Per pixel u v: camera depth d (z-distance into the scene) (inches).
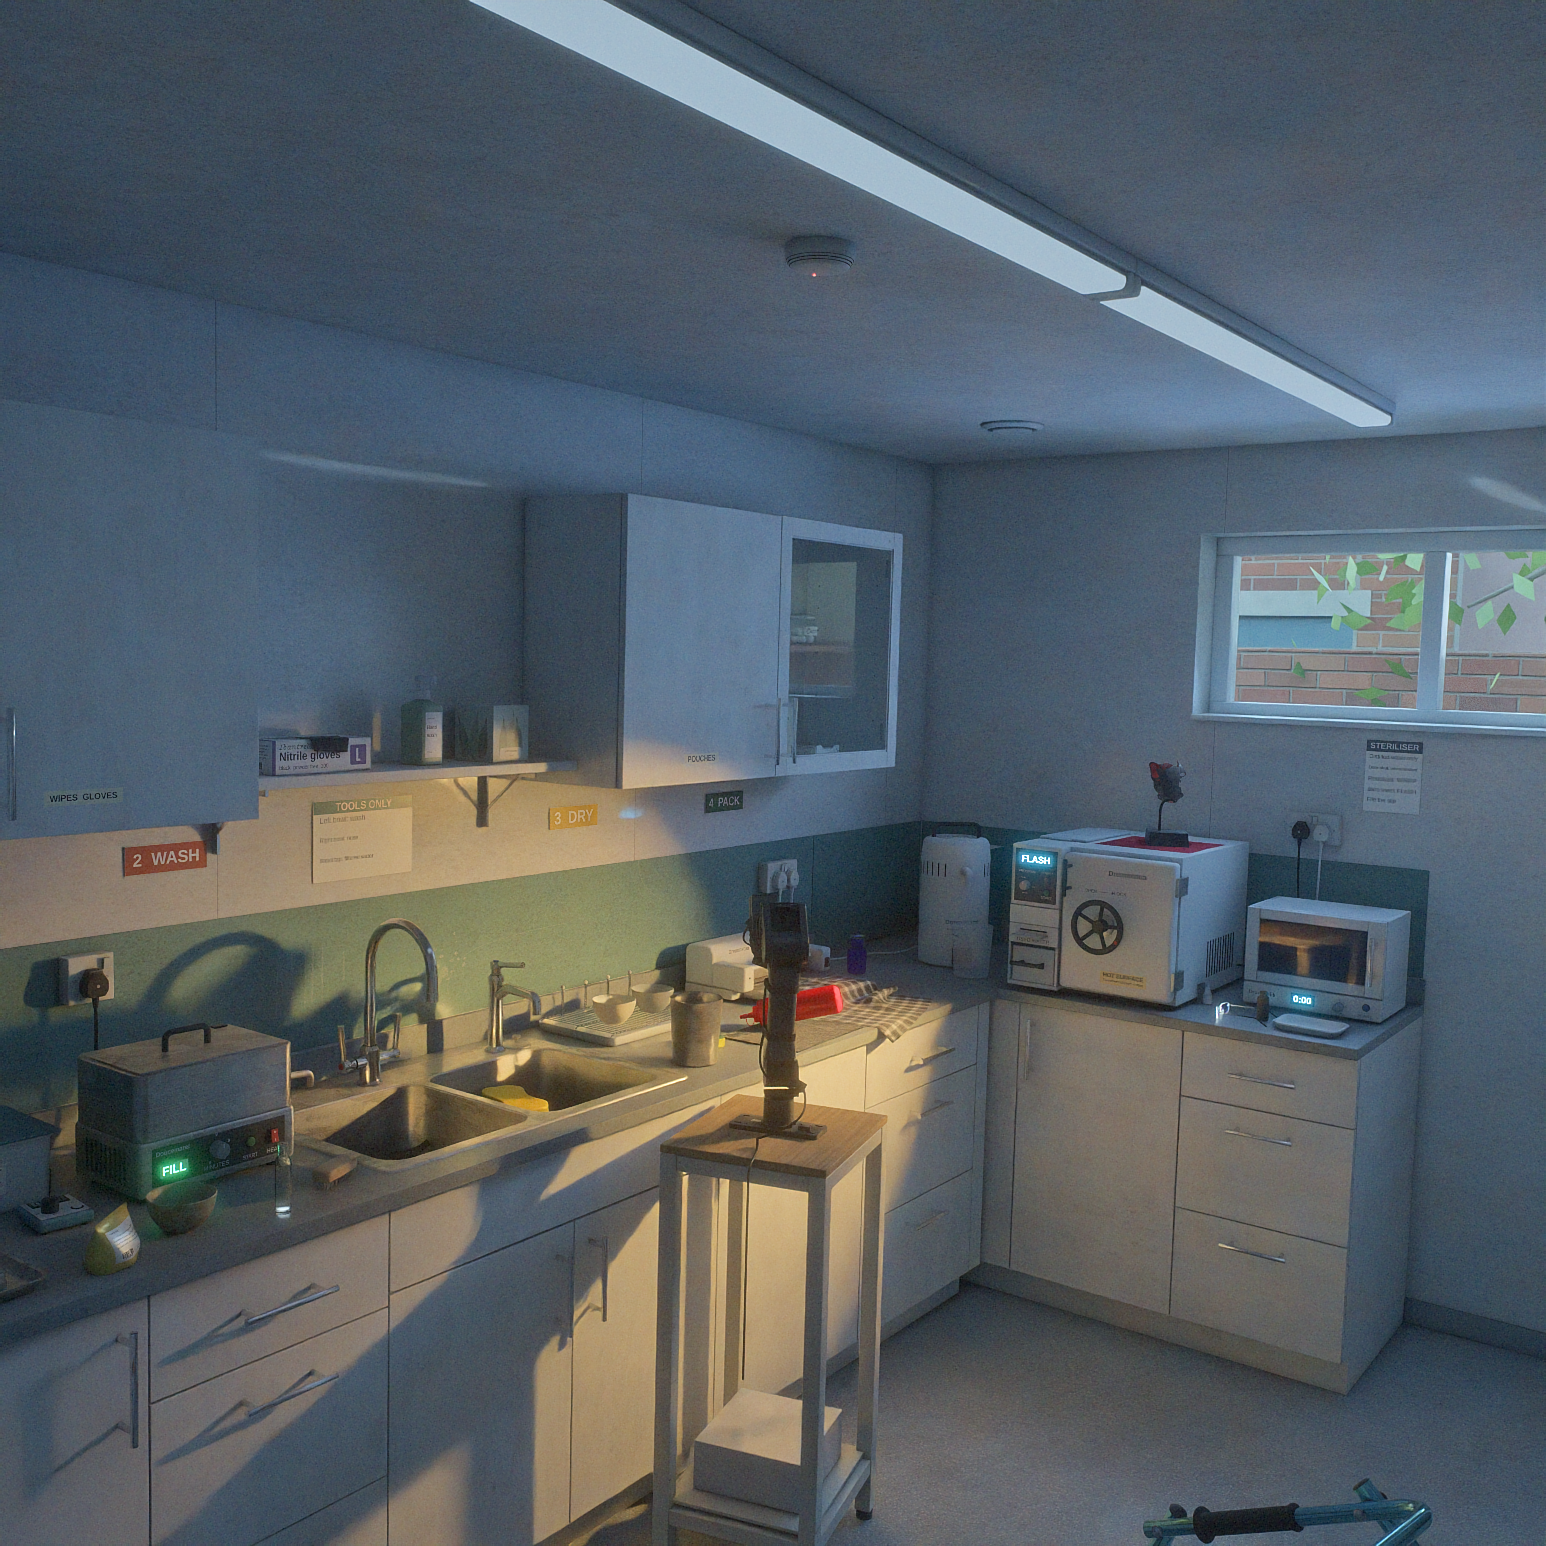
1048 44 62.09
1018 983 165.94
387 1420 102.08
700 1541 122.37
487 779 137.28
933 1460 135.67
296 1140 109.33
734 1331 129.19
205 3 60.26
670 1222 115.44
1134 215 85.45
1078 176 78.85
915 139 72.87
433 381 129.98
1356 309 106.36
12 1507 81.21
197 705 99.91
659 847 158.31
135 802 96.85
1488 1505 130.72
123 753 95.96
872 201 84.12
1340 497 167.13
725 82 61.63
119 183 84.46
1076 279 91.20
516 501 138.68
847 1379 150.44
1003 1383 150.46
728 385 143.14
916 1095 155.94
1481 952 160.87
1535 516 155.73
